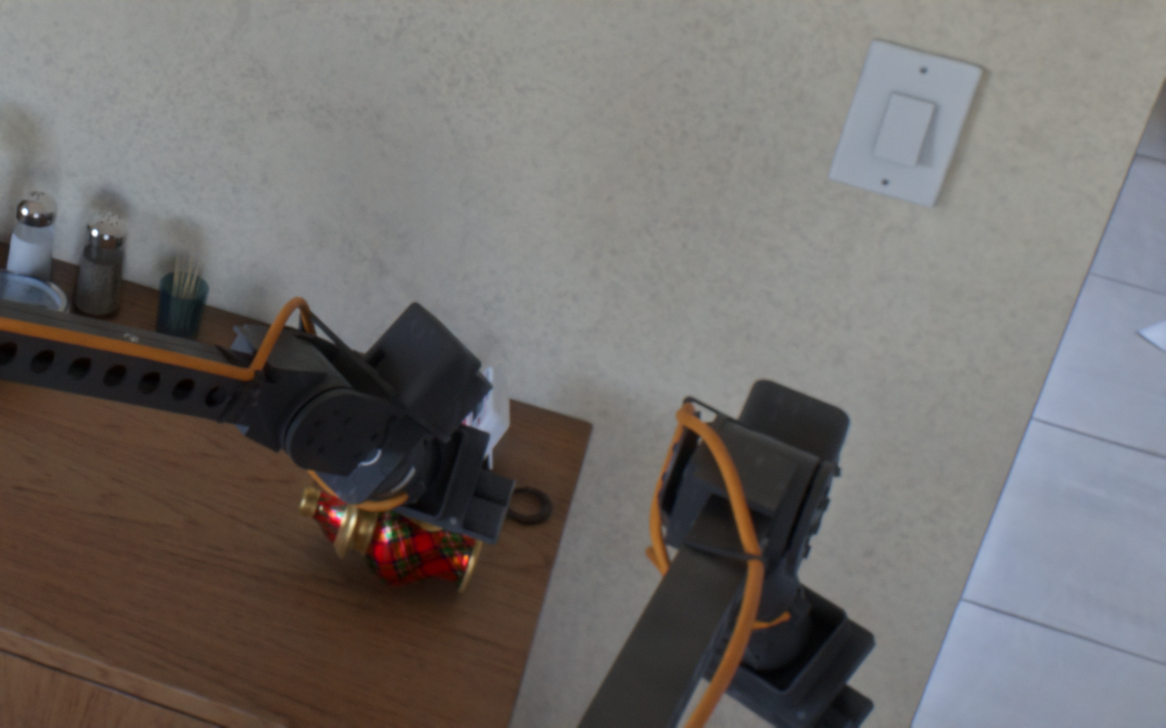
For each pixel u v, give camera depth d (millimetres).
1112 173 1653
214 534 1694
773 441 1226
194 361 1347
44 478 1721
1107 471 3309
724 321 1797
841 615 1333
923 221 1712
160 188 1904
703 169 1748
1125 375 3523
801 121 1707
